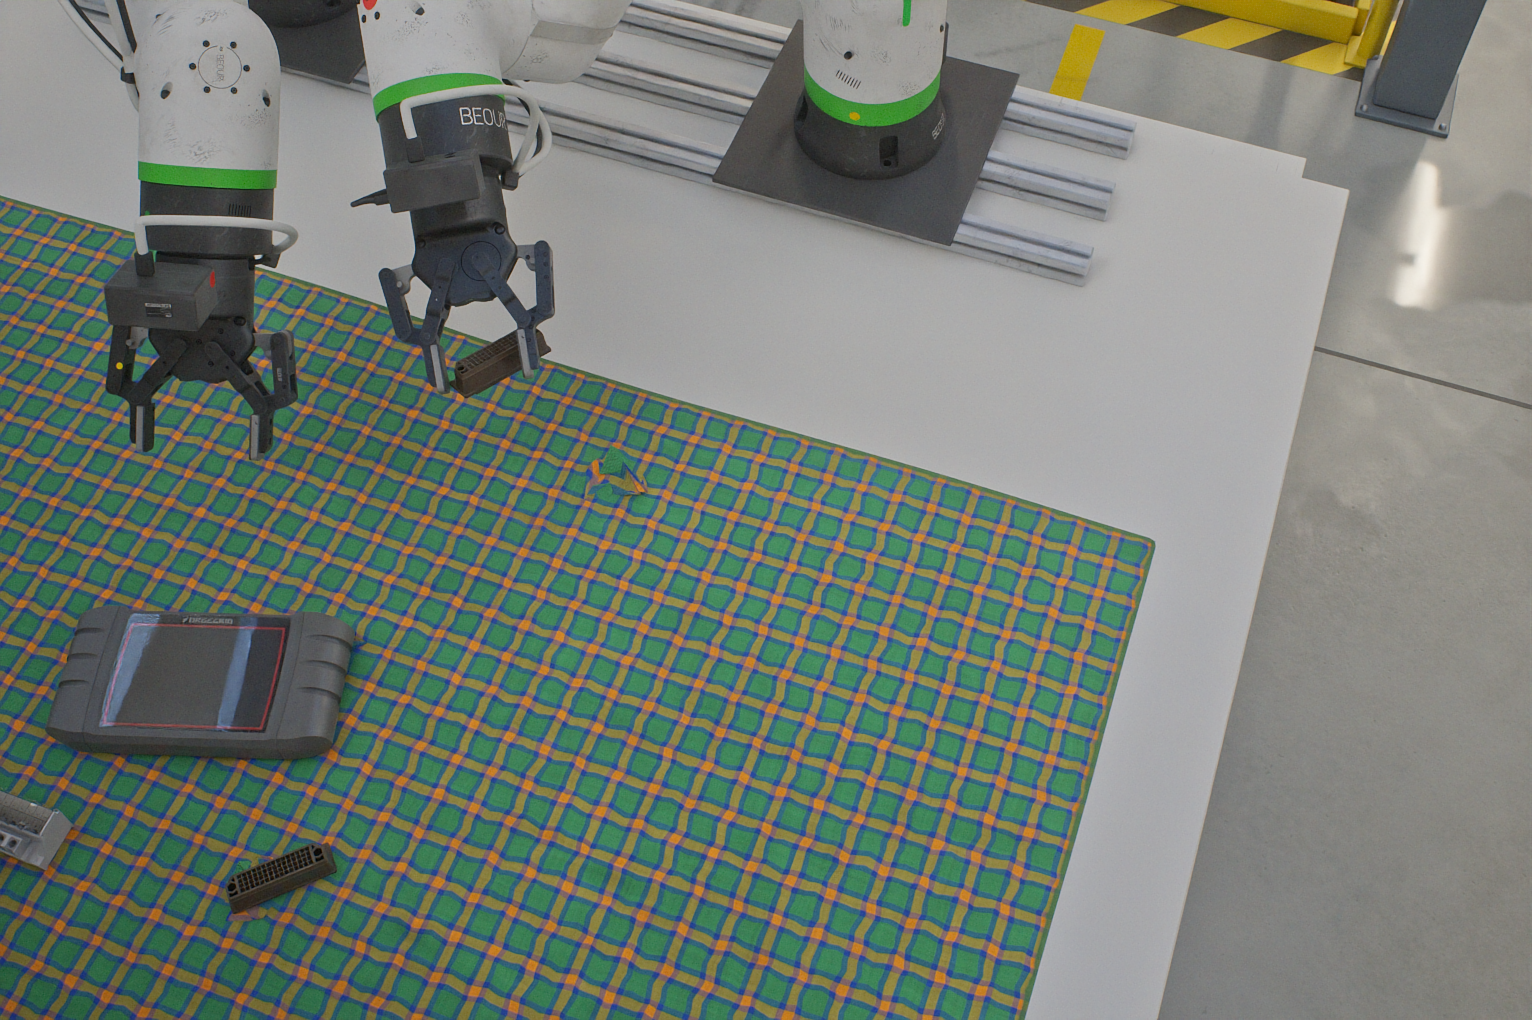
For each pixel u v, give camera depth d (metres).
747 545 1.459
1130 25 3.177
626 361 1.576
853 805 1.321
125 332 1.299
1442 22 2.848
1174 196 1.699
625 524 1.470
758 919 1.268
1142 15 3.193
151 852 1.296
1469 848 2.241
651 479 1.497
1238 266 1.646
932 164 1.674
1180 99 3.063
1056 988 1.240
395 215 1.682
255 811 1.316
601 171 1.717
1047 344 1.589
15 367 1.569
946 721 1.363
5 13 1.858
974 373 1.569
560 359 1.577
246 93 1.249
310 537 1.462
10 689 1.376
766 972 1.245
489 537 1.463
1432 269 2.830
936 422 1.536
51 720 1.322
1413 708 2.360
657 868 1.291
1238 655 1.400
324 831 1.307
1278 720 2.349
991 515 1.477
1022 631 1.411
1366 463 2.601
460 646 1.401
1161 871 1.292
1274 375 1.568
